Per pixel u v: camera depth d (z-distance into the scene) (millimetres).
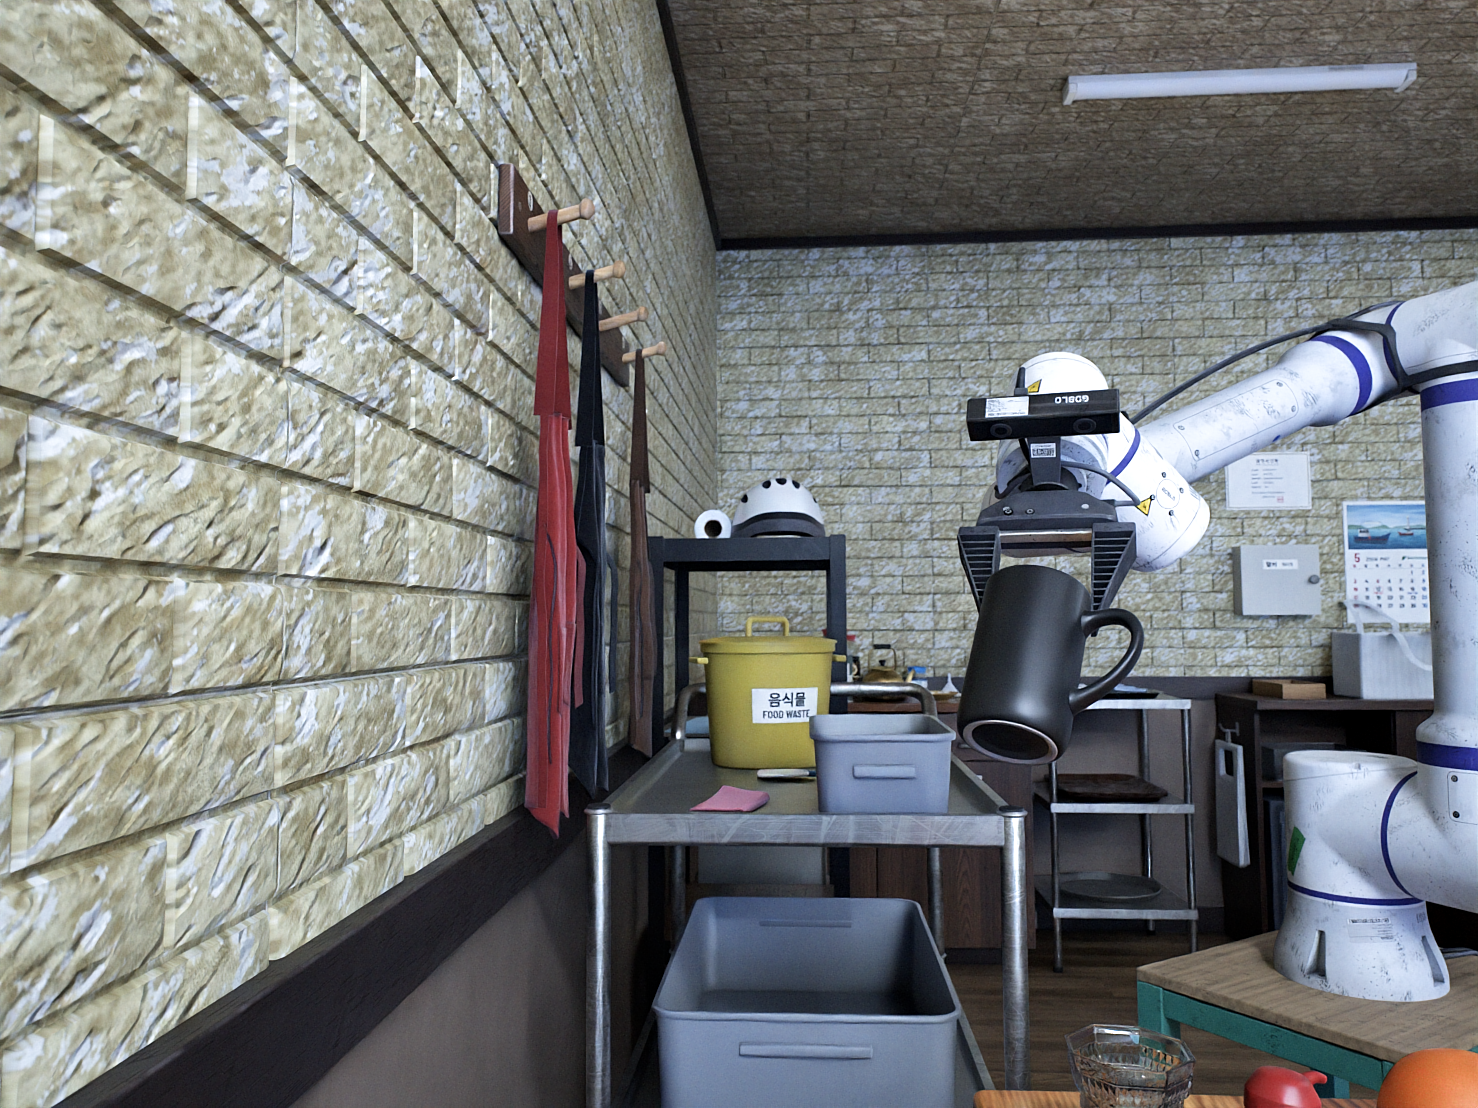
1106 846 3923
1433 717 1296
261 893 658
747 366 4134
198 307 596
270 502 673
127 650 530
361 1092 800
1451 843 1242
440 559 985
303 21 726
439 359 989
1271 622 3937
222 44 623
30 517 472
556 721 1170
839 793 1127
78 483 496
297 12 717
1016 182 3633
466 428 1064
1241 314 4019
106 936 512
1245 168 3532
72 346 493
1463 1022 1261
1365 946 1356
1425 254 3988
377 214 847
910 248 4121
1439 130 3266
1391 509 3930
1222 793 3752
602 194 1810
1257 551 3878
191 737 584
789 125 3205
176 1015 569
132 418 538
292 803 701
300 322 717
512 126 1255
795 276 4149
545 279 1220
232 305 631
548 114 1425
